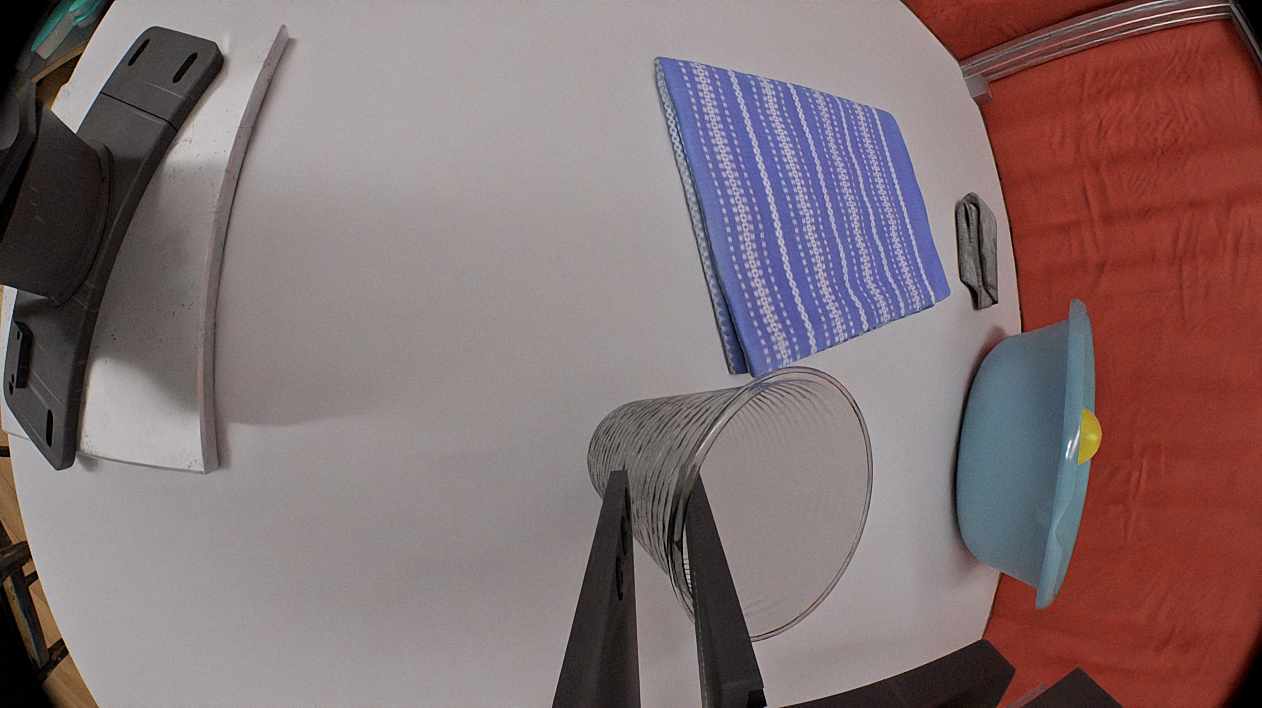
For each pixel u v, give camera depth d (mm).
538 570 155
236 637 89
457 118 148
